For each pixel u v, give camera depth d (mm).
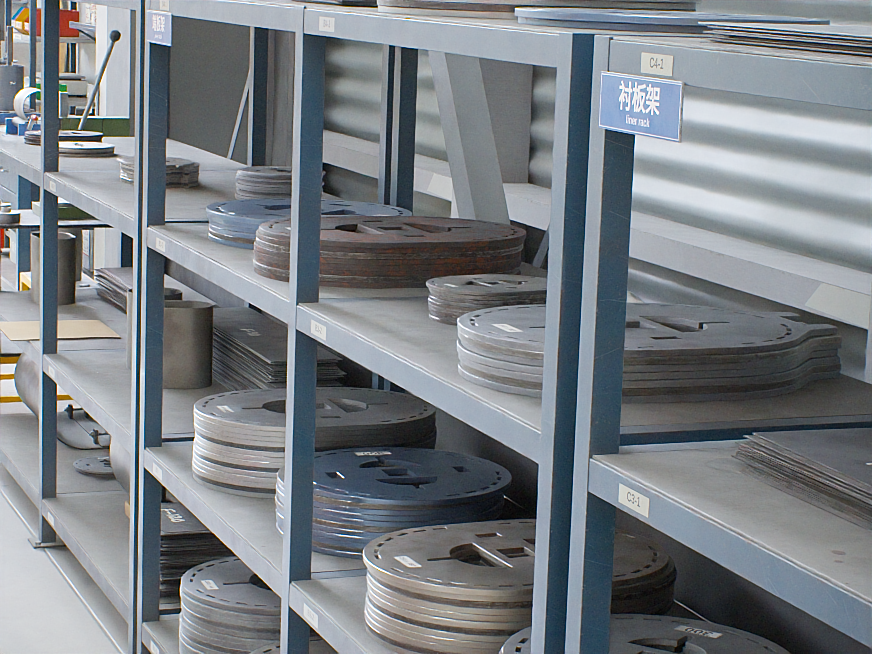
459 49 2878
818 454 2387
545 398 2645
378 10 3277
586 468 2540
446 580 3257
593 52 2557
